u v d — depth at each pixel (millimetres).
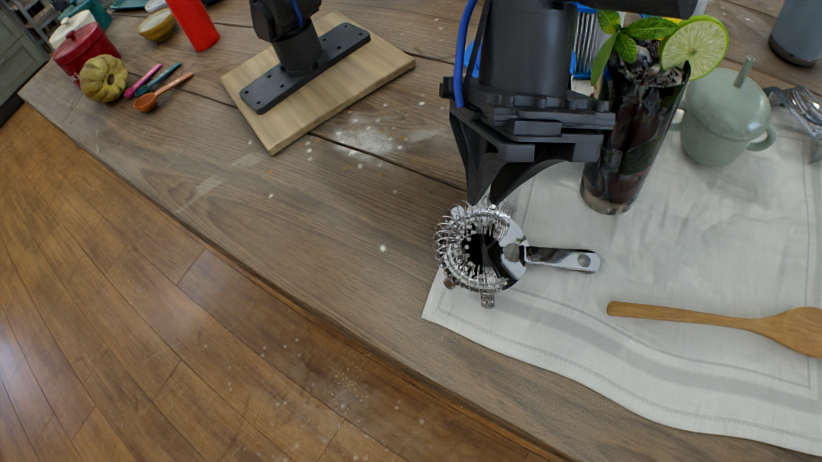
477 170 299
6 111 2760
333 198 442
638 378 285
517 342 323
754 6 494
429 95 499
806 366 249
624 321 311
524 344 321
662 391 275
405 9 624
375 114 499
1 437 1210
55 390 1285
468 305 348
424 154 449
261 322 1281
